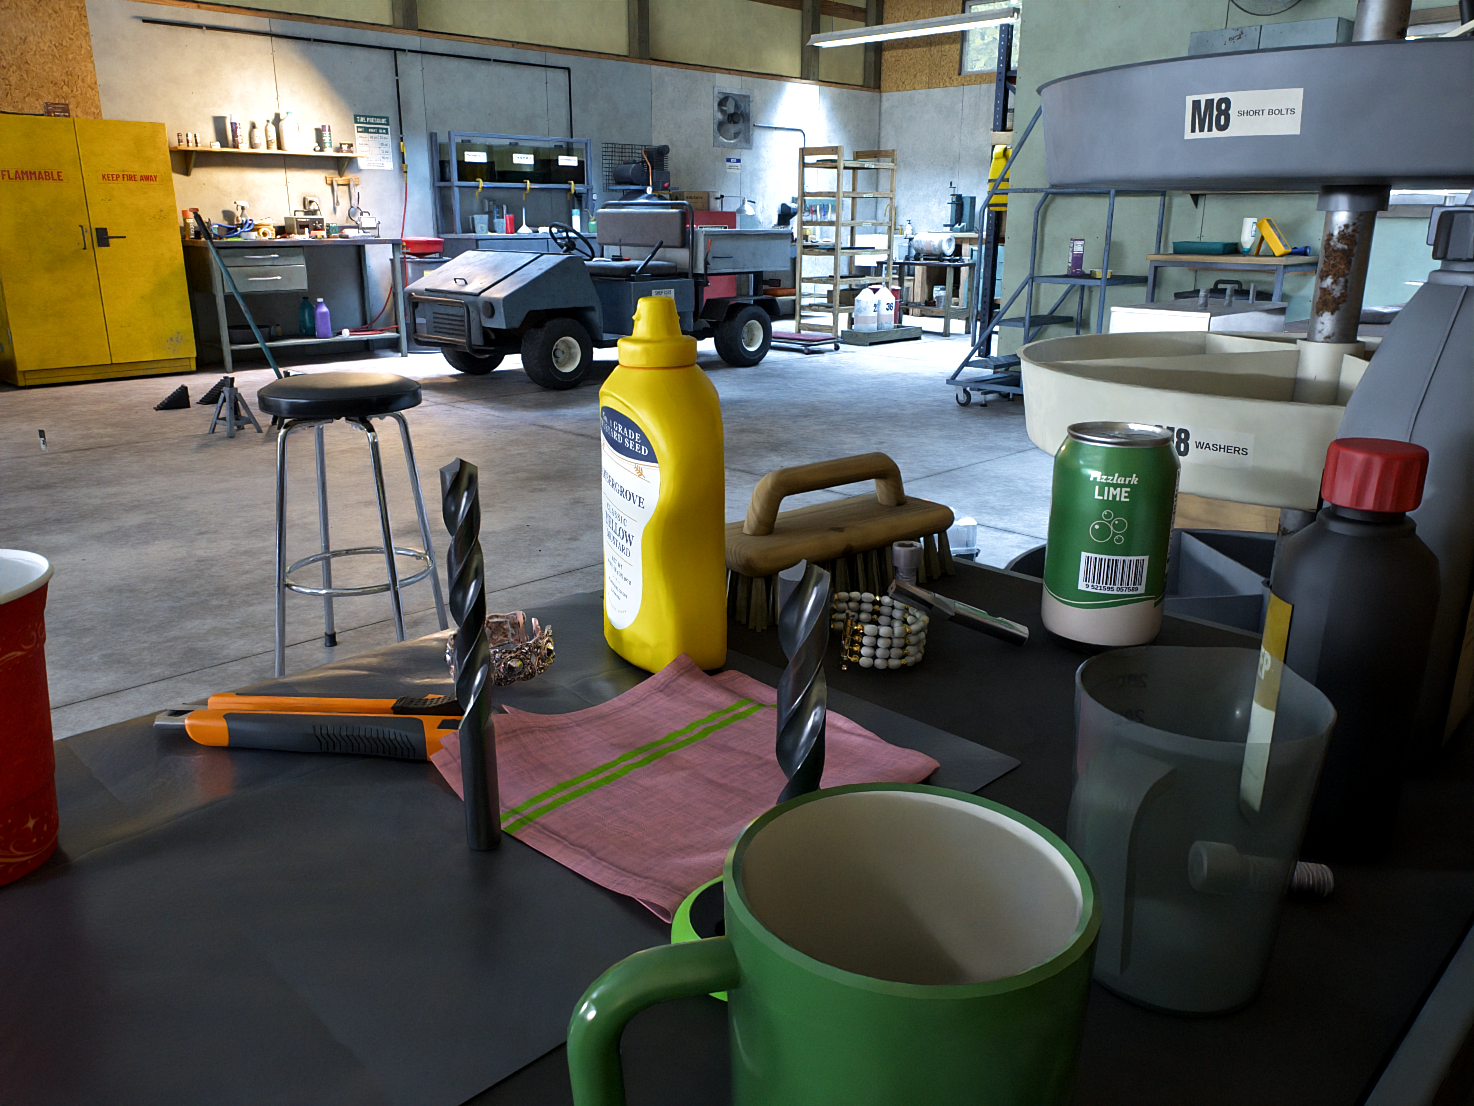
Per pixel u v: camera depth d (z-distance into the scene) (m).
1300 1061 0.322
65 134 6.933
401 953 0.365
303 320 8.530
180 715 0.520
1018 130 6.689
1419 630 0.392
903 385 7.442
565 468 4.986
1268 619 0.422
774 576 0.656
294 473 4.868
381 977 0.353
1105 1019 0.338
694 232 7.790
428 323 7.342
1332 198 0.901
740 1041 0.241
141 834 0.429
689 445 0.541
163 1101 0.304
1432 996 0.302
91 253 7.169
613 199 10.603
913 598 0.608
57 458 5.141
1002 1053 0.214
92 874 0.406
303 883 0.402
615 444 0.571
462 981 0.352
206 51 7.862
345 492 4.543
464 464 0.386
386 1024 0.333
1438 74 0.666
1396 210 5.376
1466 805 0.462
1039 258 6.761
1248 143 0.732
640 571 0.572
